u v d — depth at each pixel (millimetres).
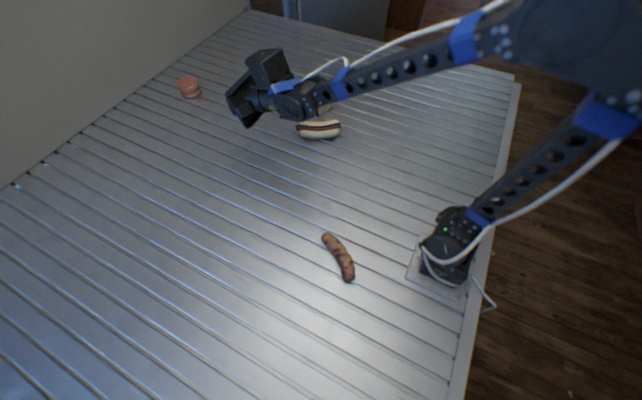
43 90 810
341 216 751
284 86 528
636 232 1492
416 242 708
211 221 747
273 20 1350
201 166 851
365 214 767
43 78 800
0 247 725
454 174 824
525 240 1474
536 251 1440
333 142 900
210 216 755
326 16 1723
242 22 1333
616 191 1636
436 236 513
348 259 644
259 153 877
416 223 737
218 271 672
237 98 589
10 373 562
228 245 709
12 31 711
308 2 1646
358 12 1725
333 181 815
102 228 739
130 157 890
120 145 902
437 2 2967
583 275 1370
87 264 685
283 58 523
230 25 1319
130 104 1013
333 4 1671
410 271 653
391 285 650
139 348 595
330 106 966
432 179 815
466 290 642
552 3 208
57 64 816
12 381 555
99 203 782
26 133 813
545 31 222
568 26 212
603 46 208
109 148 896
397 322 606
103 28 885
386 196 784
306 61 1157
